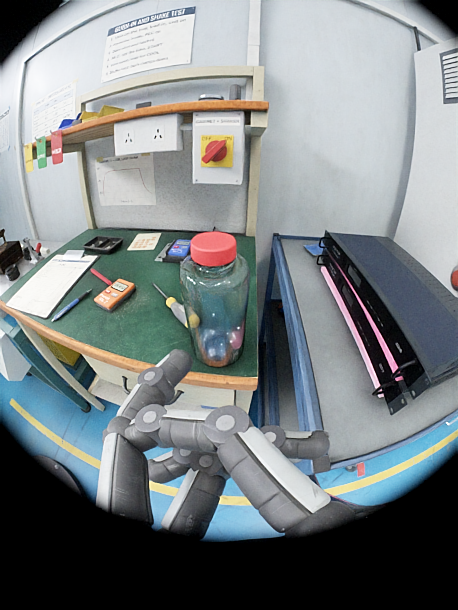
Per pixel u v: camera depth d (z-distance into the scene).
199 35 0.492
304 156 0.698
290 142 0.679
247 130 0.628
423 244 0.561
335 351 0.319
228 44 0.513
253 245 0.703
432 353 0.170
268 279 0.836
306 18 0.431
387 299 0.284
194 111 0.370
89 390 0.658
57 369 0.483
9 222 0.885
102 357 0.277
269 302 0.891
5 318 0.959
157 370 0.090
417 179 0.580
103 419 0.648
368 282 0.330
